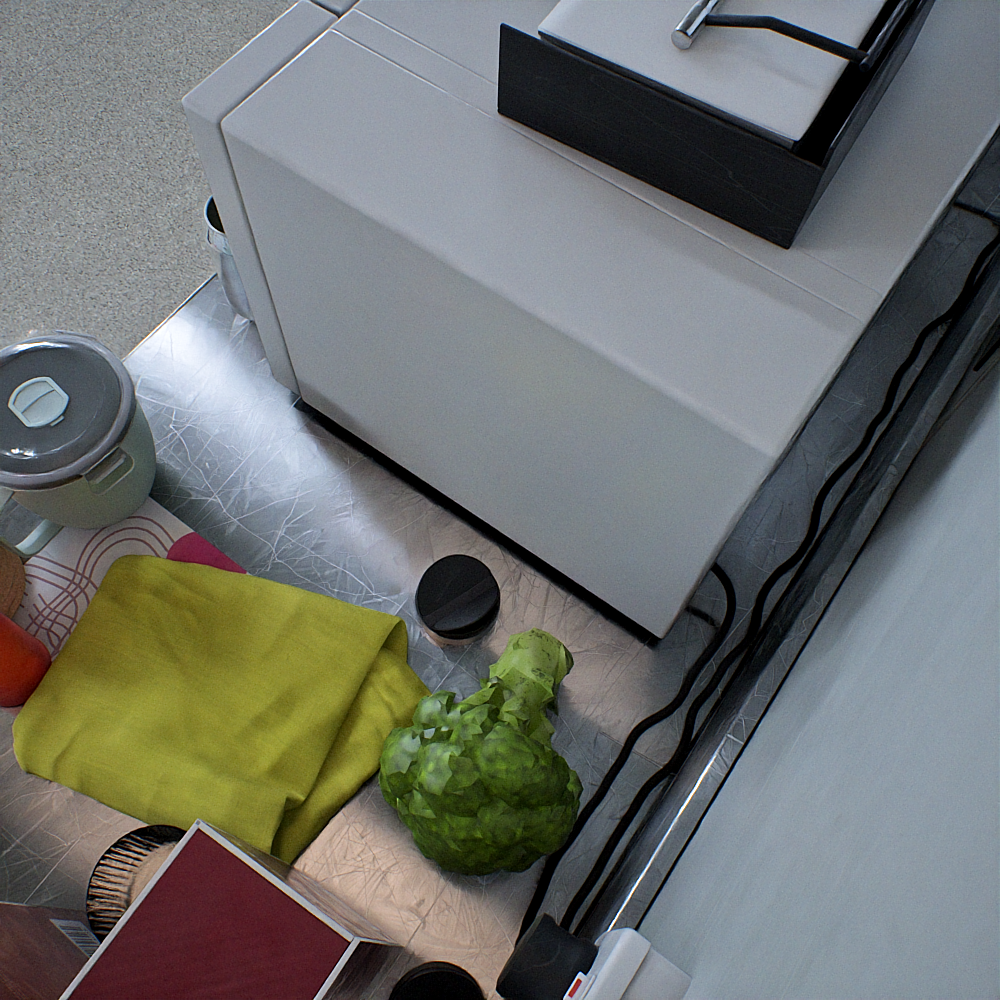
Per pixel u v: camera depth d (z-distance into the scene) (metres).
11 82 2.203
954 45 0.588
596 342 0.488
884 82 0.520
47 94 2.191
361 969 0.468
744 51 0.504
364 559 0.772
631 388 0.494
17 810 0.682
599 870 0.672
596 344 0.487
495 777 0.568
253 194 0.583
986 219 0.944
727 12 0.517
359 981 0.495
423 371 0.628
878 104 0.565
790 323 0.496
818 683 0.468
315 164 0.531
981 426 0.484
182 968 0.389
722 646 0.751
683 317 0.495
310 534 0.779
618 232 0.518
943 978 0.164
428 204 0.522
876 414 0.845
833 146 0.454
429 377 0.629
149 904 0.398
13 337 1.912
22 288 1.963
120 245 2.017
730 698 0.683
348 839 0.681
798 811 0.341
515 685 0.663
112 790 0.663
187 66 2.242
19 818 0.680
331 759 0.695
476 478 0.712
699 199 0.520
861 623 0.458
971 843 0.187
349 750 0.696
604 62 0.504
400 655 0.734
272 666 0.714
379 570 0.768
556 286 0.501
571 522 0.669
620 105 0.498
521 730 0.635
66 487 0.677
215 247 0.775
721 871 0.406
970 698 0.241
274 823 0.644
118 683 0.701
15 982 0.452
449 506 0.794
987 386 0.552
